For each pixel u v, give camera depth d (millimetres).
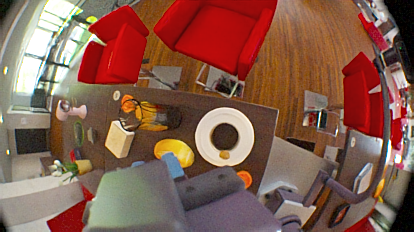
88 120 571
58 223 463
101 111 541
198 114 435
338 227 226
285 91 1292
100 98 545
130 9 548
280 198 344
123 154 473
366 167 201
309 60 1192
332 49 1048
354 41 772
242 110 404
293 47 1243
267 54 1332
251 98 1385
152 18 1694
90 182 584
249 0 460
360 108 317
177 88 1560
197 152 435
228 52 601
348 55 925
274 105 1325
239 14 585
